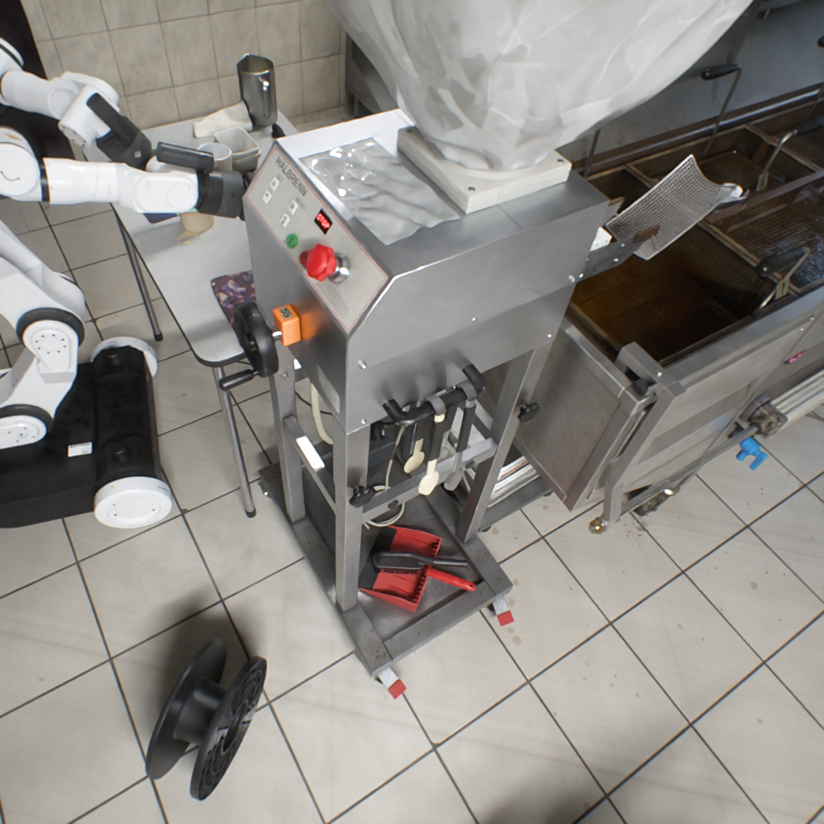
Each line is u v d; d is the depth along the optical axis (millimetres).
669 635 1760
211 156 1151
